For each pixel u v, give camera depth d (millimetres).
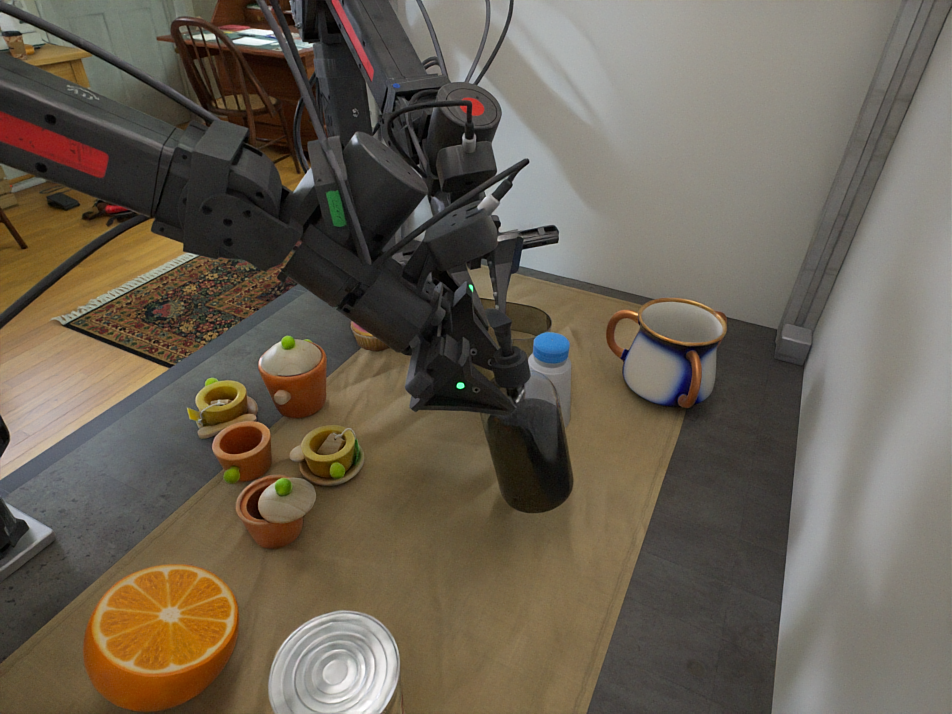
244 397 672
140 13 4163
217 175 369
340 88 779
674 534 580
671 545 570
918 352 375
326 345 818
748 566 554
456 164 503
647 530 584
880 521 350
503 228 991
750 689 465
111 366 2226
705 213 835
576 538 573
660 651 488
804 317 818
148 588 442
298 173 3880
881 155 677
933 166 474
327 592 522
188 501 598
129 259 2897
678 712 450
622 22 757
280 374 651
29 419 1989
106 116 355
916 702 247
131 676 388
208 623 435
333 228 404
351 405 719
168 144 368
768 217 801
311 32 759
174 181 374
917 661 256
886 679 280
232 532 569
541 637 494
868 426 431
